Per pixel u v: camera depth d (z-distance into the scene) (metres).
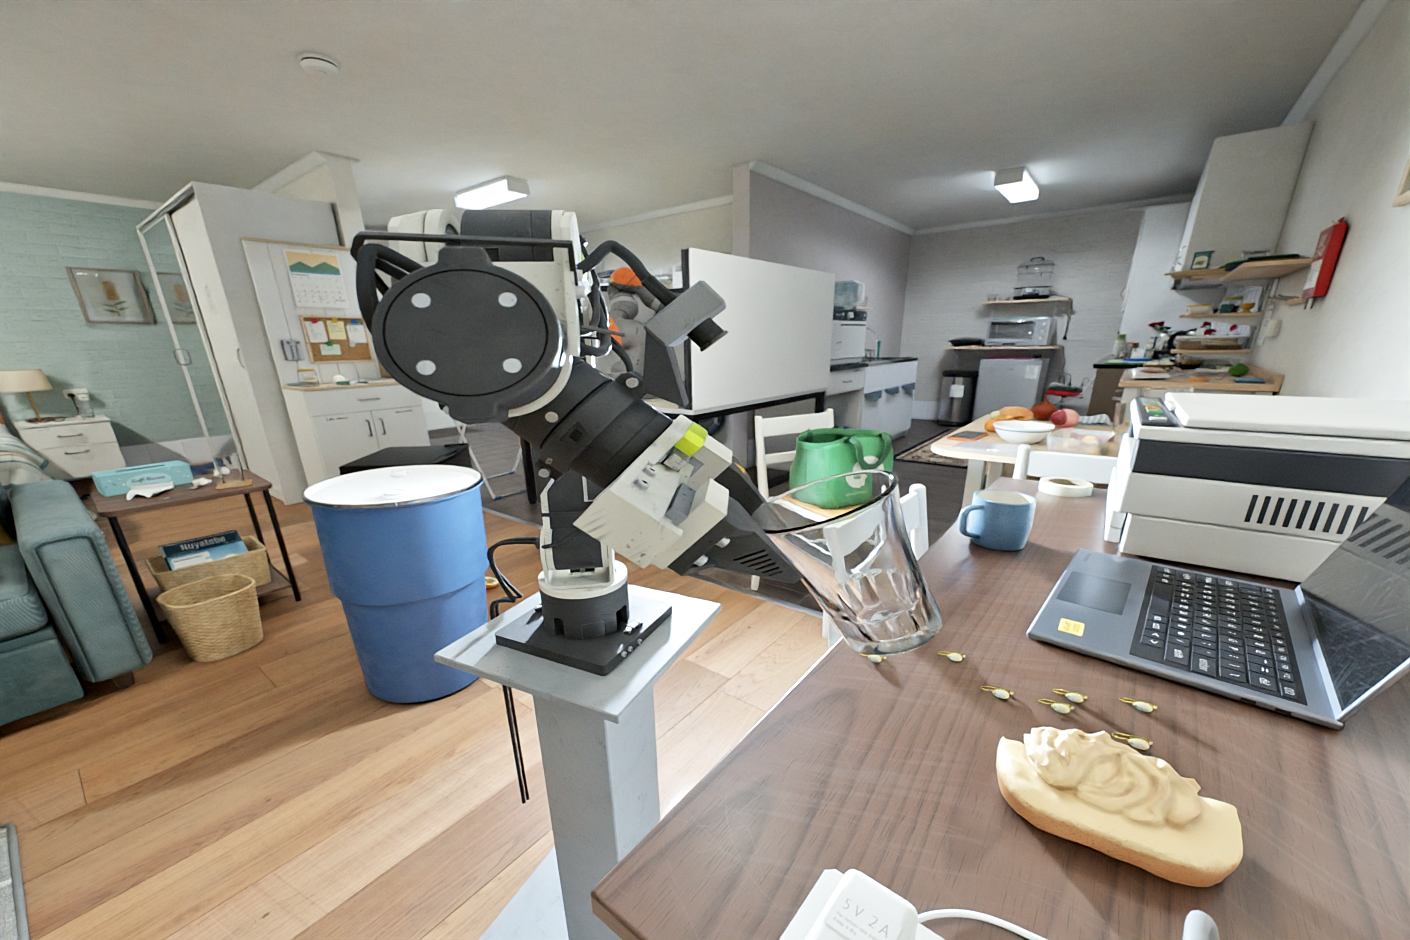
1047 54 2.095
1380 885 0.309
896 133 2.885
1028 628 0.584
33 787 1.169
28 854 1.014
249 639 1.689
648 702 0.659
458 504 1.323
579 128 2.737
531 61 2.075
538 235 0.246
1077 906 0.301
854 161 3.334
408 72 2.141
